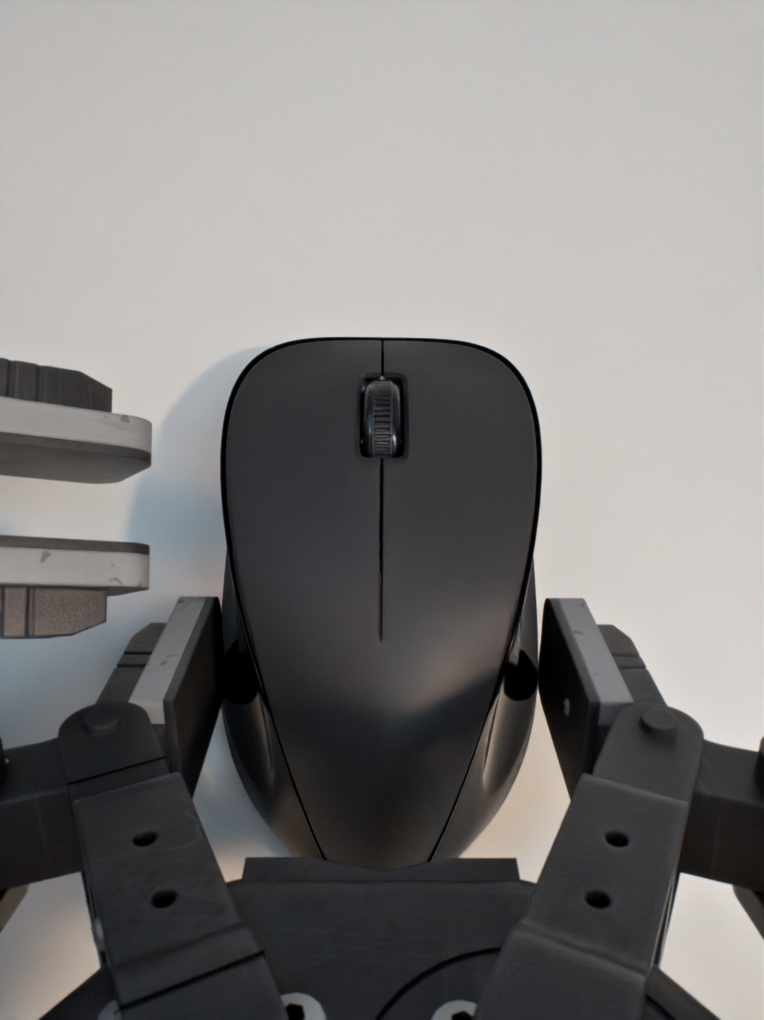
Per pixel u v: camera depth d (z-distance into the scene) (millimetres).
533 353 190
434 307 192
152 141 200
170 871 86
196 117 202
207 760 171
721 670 176
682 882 167
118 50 205
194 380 188
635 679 138
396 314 192
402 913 88
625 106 204
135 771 108
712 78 206
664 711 118
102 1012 76
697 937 165
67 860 116
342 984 80
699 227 197
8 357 188
